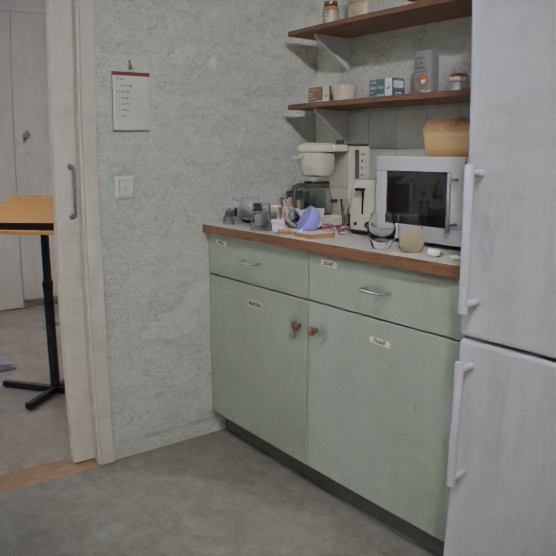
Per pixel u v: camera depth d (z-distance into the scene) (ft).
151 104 7.673
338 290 6.508
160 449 8.399
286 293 7.310
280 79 8.780
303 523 6.665
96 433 7.864
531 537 4.638
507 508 4.796
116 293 7.766
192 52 7.898
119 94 7.364
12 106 15.301
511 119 4.418
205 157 8.245
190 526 6.601
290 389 7.358
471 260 4.844
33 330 14.151
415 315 5.716
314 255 6.748
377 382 6.201
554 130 4.164
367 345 6.257
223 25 8.105
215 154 8.329
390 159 6.482
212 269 8.444
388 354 6.040
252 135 8.637
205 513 6.858
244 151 8.597
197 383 8.683
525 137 4.348
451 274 5.238
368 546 6.234
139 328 8.027
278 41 8.663
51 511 6.819
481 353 4.862
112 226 7.607
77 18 6.952
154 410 8.330
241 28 8.275
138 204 7.771
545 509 4.521
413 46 7.695
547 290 4.351
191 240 8.302
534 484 4.582
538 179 4.308
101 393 7.787
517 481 4.702
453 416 4.897
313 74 9.118
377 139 8.342
